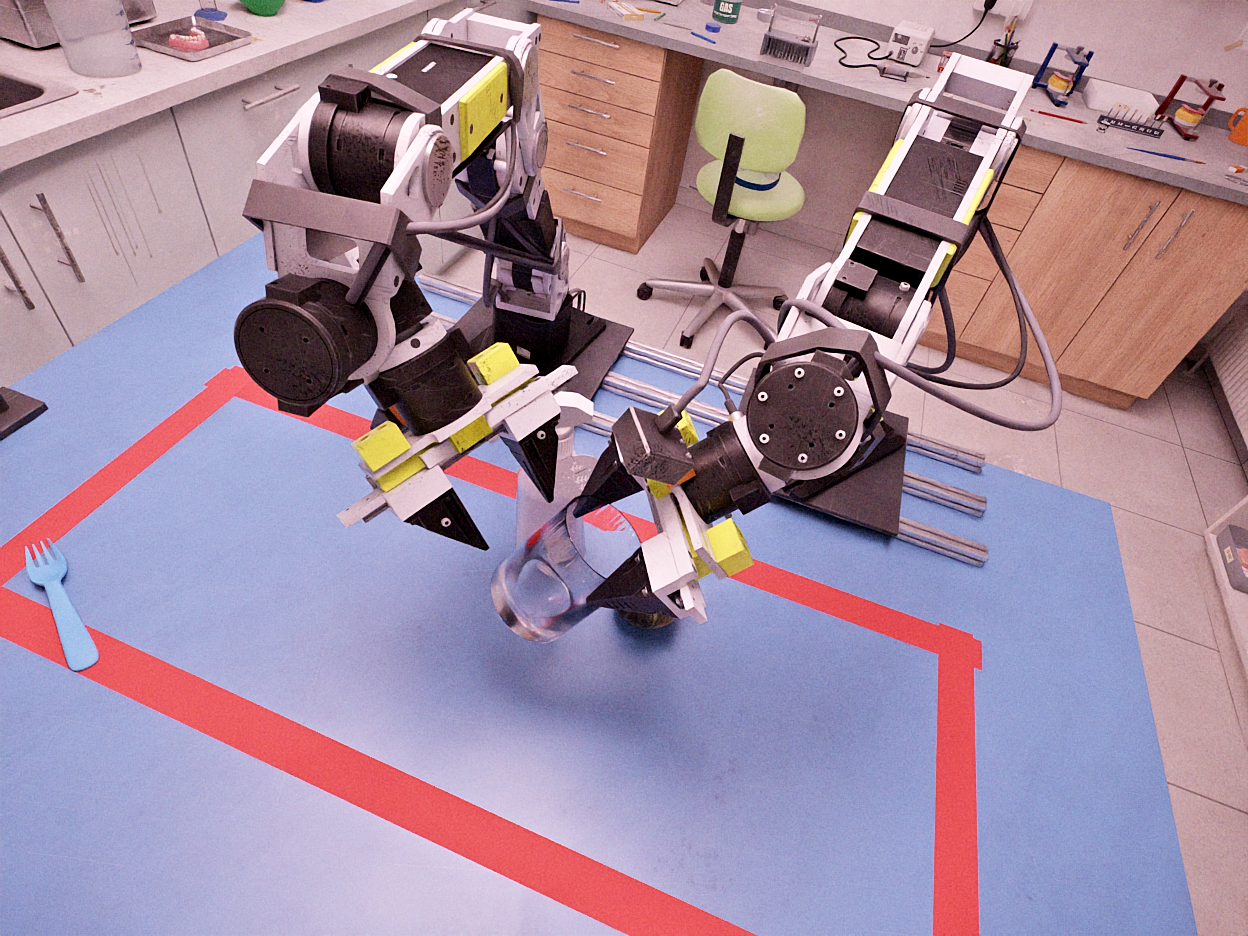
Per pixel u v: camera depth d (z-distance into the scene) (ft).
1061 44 7.683
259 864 1.742
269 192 1.229
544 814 1.913
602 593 1.623
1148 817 2.146
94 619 2.111
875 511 2.760
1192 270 6.943
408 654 2.174
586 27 7.395
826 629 2.452
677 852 1.894
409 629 2.232
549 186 8.762
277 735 1.956
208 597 2.211
